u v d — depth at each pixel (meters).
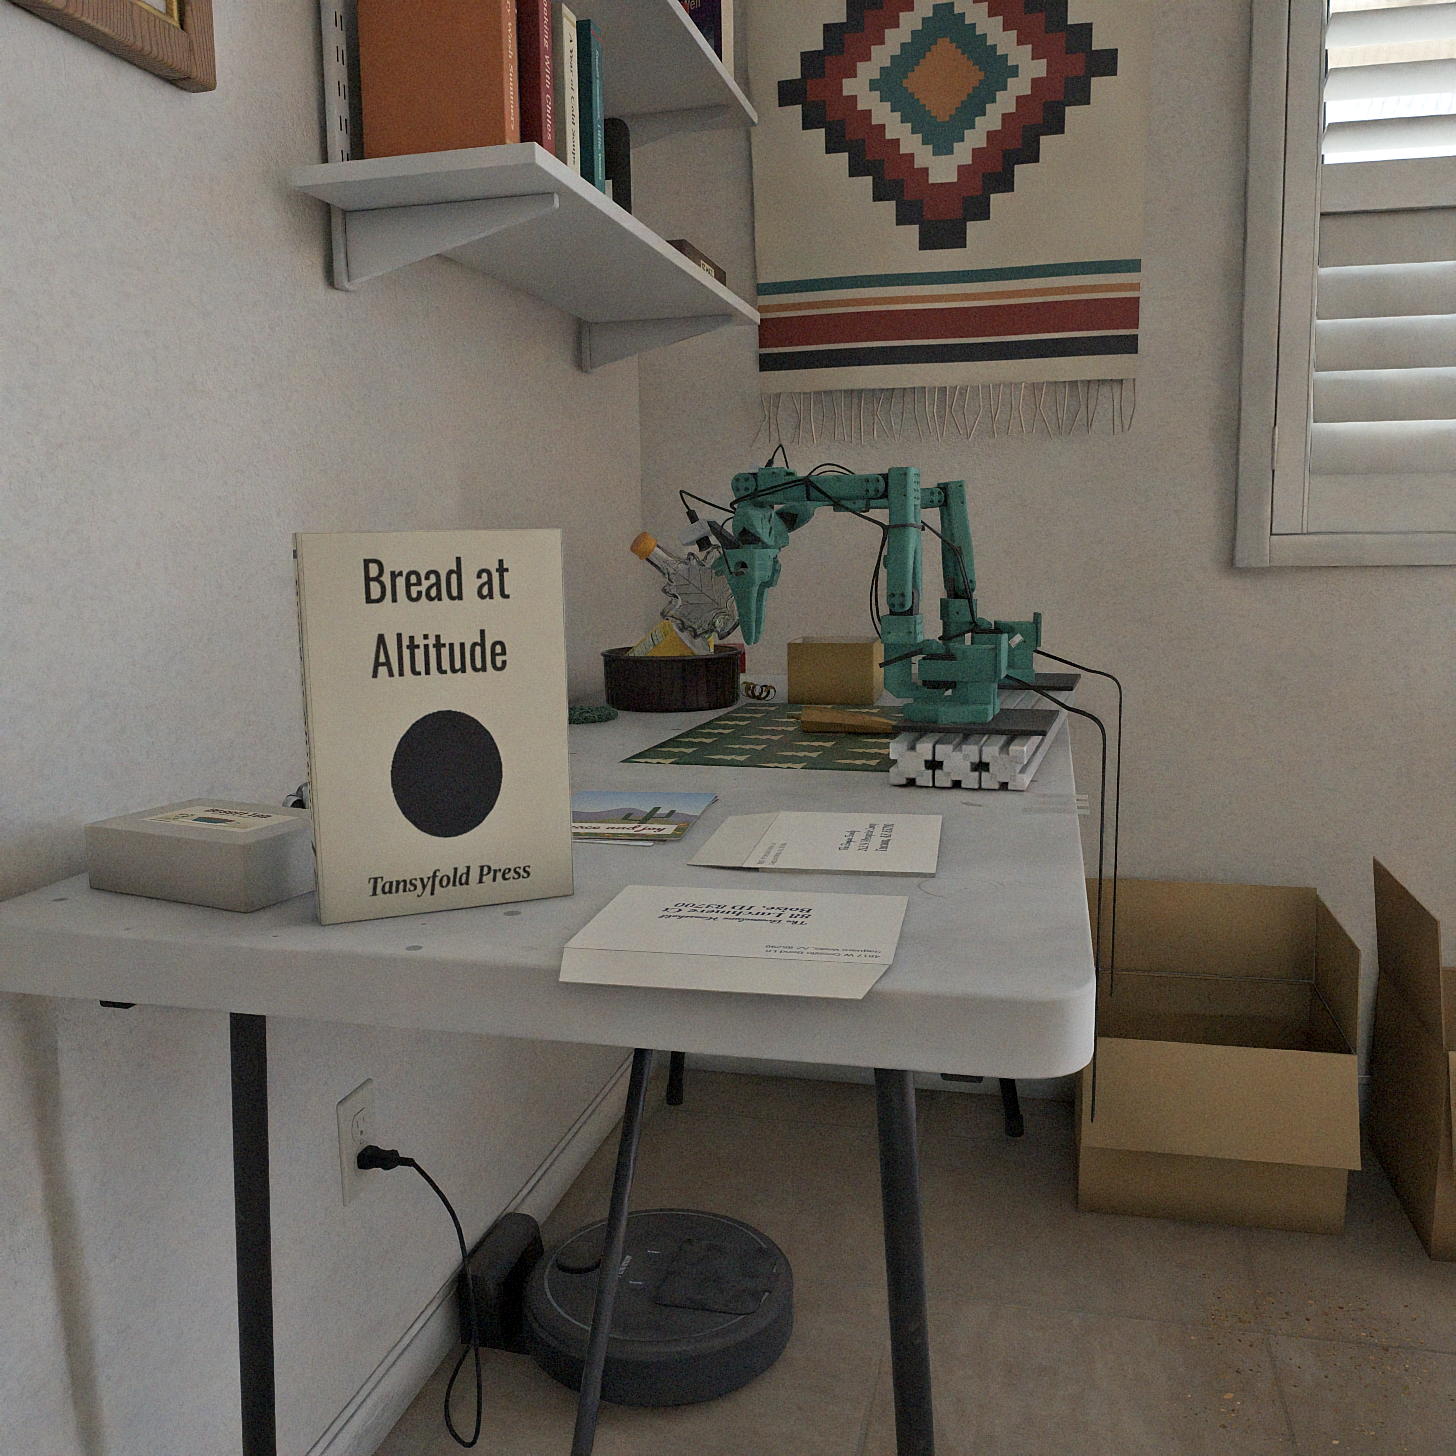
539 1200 1.828
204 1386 1.101
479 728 0.805
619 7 1.475
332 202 1.209
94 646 0.959
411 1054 1.464
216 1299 1.117
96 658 0.962
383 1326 1.409
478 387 1.600
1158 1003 2.073
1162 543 2.052
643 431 2.233
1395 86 1.860
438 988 0.725
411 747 0.790
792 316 2.128
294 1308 1.237
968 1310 1.619
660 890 0.838
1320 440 1.947
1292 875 2.078
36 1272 0.911
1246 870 2.095
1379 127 1.843
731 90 1.760
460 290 1.545
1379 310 1.892
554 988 0.707
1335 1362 1.496
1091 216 1.986
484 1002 0.719
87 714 0.954
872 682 1.766
